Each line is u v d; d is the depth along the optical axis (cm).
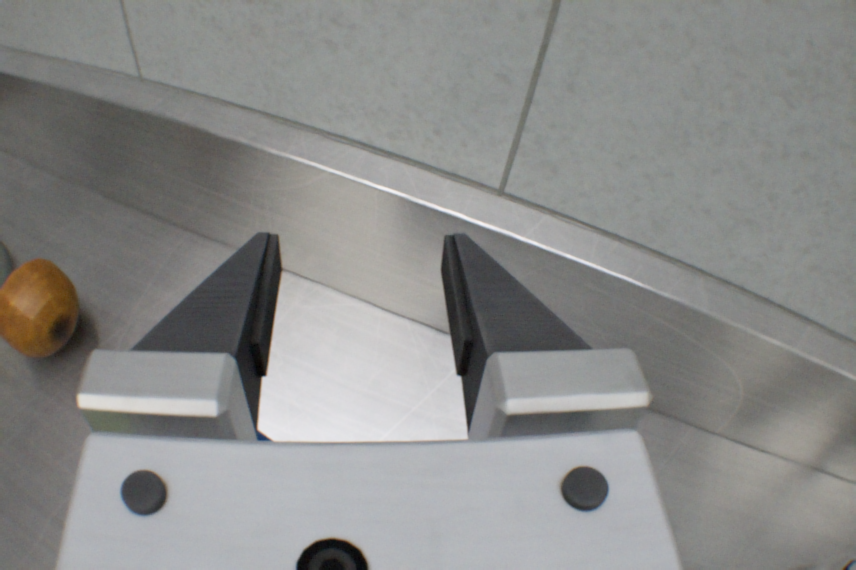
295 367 30.0
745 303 22.7
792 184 17.8
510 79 19.6
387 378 30.2
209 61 24.2
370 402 29.3
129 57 25.8
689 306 22.4
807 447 27.2
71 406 27.1
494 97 20.5
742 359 23.6
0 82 28.4
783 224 19.3
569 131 20.5
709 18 14.6
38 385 27.4
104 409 7.4
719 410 27.7
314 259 30.8
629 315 24.4
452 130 22.7
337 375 30.0
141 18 23.2
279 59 22.8
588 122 19.8
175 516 6.1
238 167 26.5
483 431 9.0
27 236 32.6
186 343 9.0
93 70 27.3
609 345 26.8
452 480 6.9
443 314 30.3
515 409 8.1
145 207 33.8
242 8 21.0
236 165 26.5
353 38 20.6
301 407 28.8
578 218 23.9
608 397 8.2
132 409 7.5
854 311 20.7
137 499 6.0
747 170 18.3
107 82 26.7
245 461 6.8
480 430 9.2
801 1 12.5
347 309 32.1
